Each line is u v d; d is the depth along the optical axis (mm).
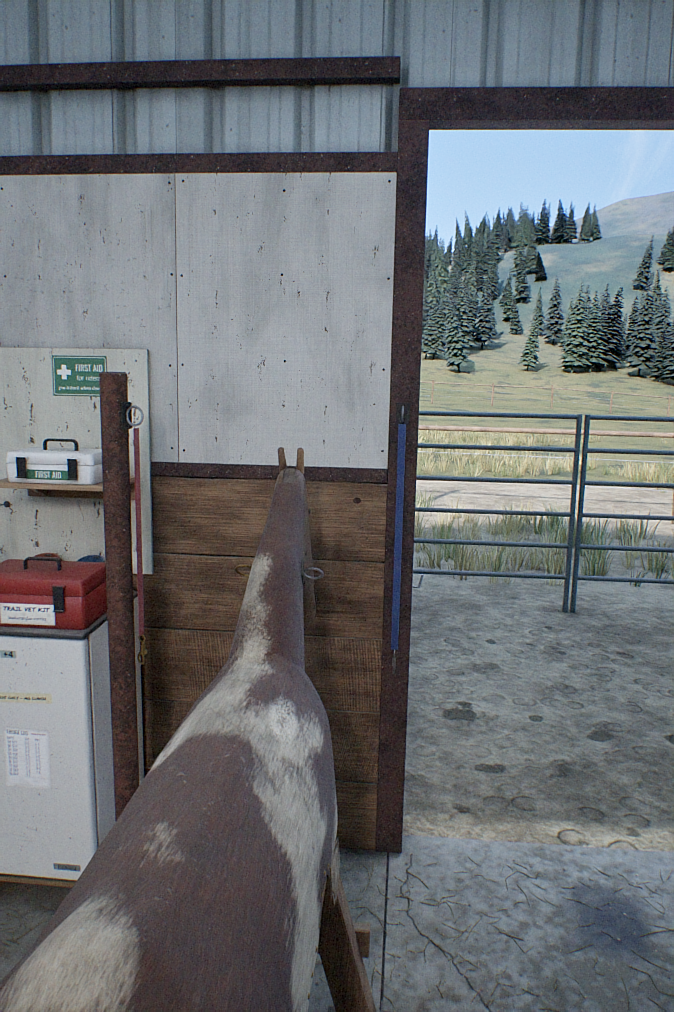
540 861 2768
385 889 2599
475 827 2978
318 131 2451
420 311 2460
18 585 2222
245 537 2649
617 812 3098
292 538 1945
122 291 2538
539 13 2331
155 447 2621
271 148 2478
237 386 2558
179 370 2567
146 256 2511
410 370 2495
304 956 1215
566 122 2345
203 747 1319
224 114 2473
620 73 2343
